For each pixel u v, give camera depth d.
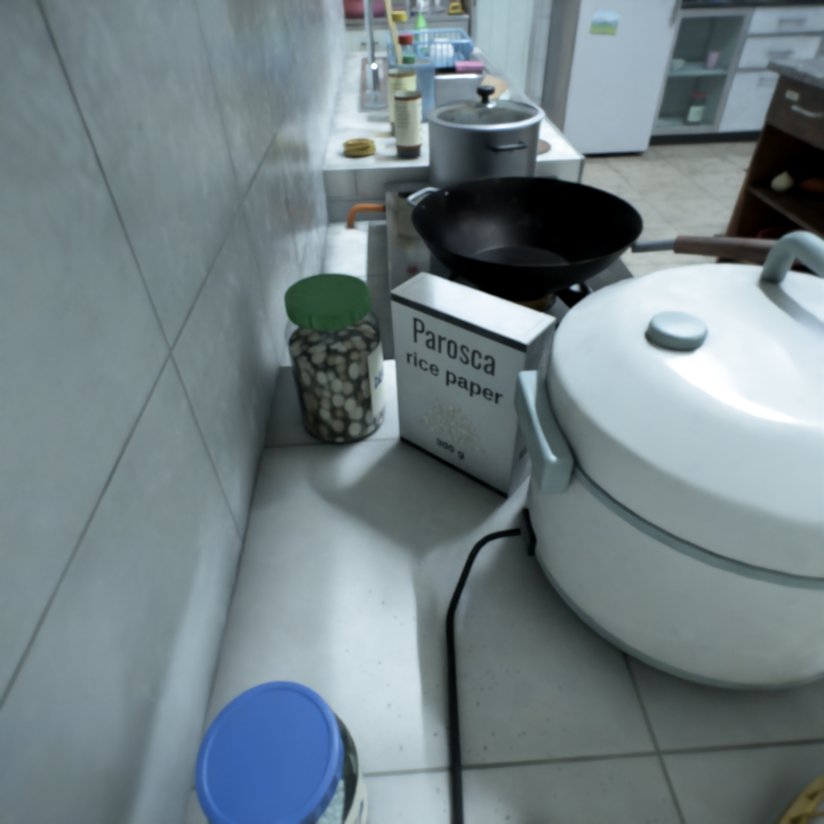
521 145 0.930
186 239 0.385
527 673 0.389
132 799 0.271
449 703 0.370
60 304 0.235
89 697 0.240
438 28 3.442
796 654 0.319
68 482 0.234
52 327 0.229
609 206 0.808
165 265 0.347
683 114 4.245
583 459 0.324
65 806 0.220
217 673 0.394
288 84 0.846
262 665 0.398
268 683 0.280
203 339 0.408
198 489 0.381
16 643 0.198
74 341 0.244
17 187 0.212
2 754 0.188
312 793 0.244
